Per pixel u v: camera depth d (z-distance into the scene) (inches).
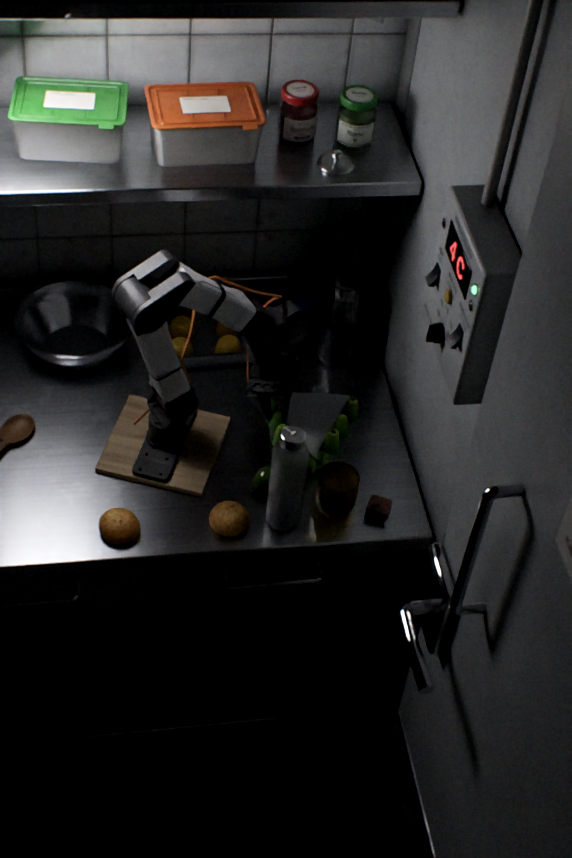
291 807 115.06
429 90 88.64
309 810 115.00
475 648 75.32
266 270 108.34
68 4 76.16
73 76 92.35
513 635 68.55
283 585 93.91
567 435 59.51
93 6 76.49
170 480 94.04
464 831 79.70
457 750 80.20
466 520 75.64
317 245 107.23
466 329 74.59
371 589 114.99
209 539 91.17
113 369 102.27
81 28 89.74
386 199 102.06
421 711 88.29
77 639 113.97
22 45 90.03
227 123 87.74
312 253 107.78
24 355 102.55
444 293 78.48
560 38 65.46
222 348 103.08
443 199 86.86
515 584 67.78
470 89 79.96
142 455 94.98
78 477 94.17
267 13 78.58
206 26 91.11
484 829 75.60
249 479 95.39
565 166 57.93
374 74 96.10
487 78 76.73
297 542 91.63
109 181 87.85
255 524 92.46
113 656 113.06
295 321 93.81
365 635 118.50
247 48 92.87
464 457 85.50
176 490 93.85
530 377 63.83
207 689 112.07
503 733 71.13
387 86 97.04
